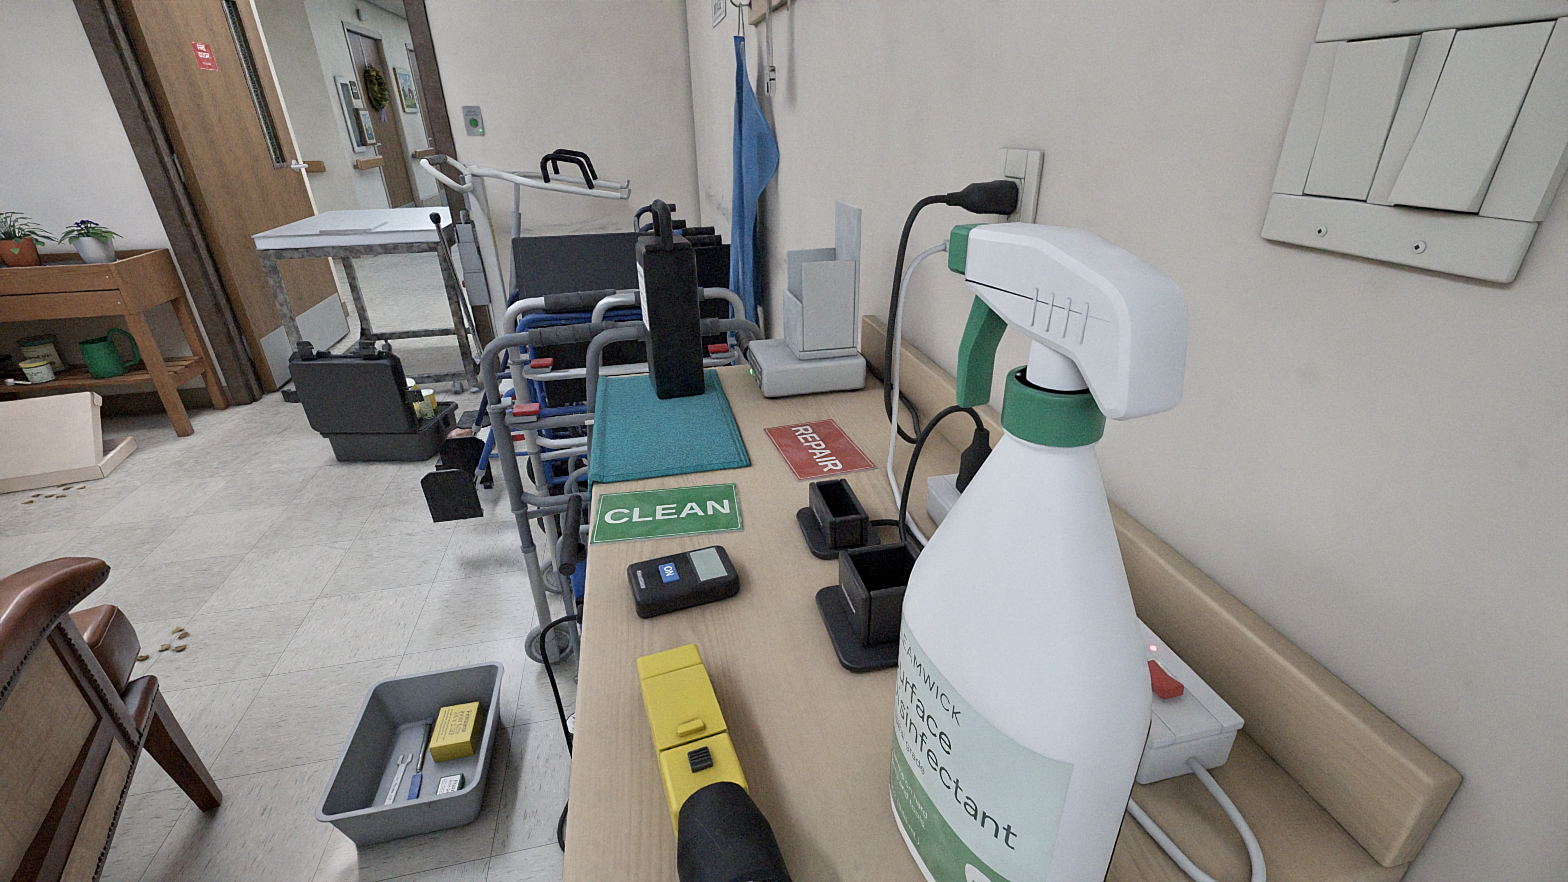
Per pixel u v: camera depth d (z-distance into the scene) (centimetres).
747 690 42.6
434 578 201.1
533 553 148.9
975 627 24.7
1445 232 28.1
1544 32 24.4
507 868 123.0
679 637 47.0
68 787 94.1
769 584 52.2
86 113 269.2
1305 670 35.6
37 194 276.3
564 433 236.9
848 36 98.0
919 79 76.5
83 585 101.2
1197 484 43.2
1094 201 49.9
